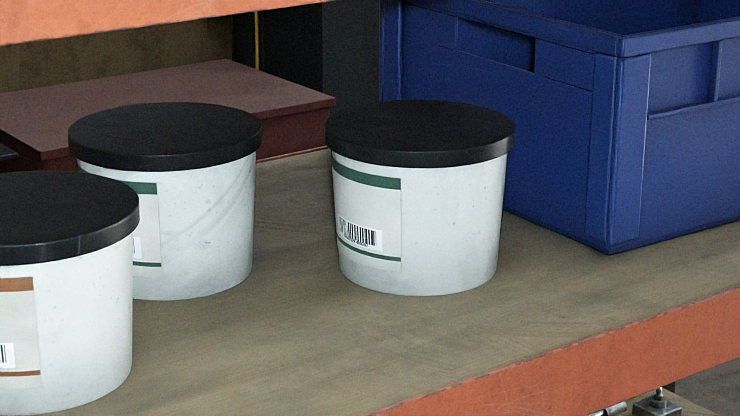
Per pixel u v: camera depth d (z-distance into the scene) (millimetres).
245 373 863
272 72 4148
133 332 921
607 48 994
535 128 1085
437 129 984
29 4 618
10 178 877
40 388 807
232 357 885
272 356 886
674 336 962
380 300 972
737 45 1058
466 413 858
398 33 1205
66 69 3801
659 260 1045
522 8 1302
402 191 950
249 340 909
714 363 998
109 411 816
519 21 1068
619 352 931
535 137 1087
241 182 973
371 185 958
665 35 1002
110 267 811
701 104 1045
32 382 803
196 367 871
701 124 1059
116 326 830
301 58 4005
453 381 853
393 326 930
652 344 950
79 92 3550
